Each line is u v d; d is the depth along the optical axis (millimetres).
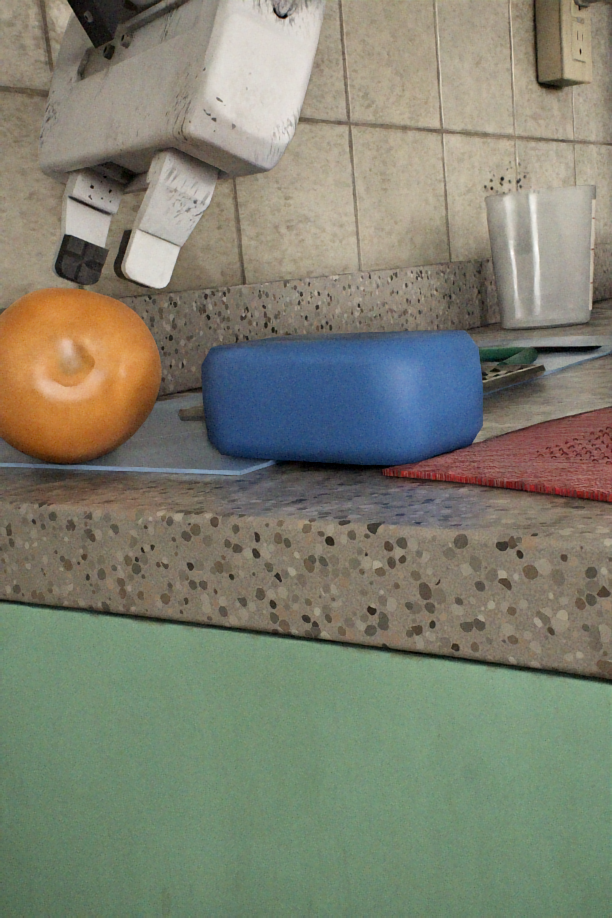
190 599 352
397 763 321
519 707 296
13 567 393
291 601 330
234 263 768
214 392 423
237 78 383
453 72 1020
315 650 329
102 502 376
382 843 328
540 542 285
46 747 401
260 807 351
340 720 329
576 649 284
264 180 794
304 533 323
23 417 419
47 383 417
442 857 318
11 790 415
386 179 929
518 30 1128
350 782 331
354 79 887
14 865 421
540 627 288
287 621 332
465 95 1040
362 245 901
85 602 377
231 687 350
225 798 359
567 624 284
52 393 417
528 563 287
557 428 429
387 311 899
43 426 420
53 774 401
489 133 1081
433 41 989
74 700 389
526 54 1144
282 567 330
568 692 288
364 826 331
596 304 1215
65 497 391
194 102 383
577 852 295
